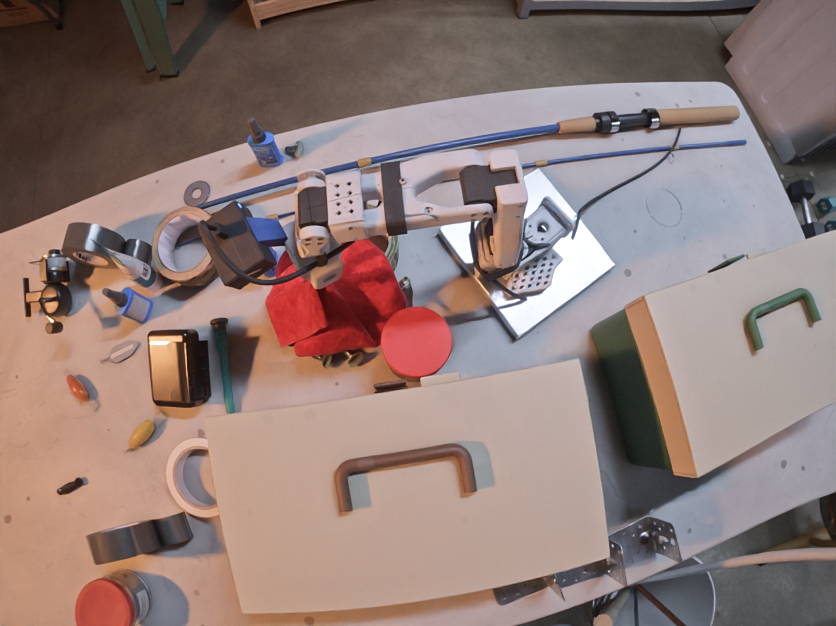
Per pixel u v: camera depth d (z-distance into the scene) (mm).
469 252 614
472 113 682
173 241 614
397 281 571
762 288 454
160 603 517
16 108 1556
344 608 381
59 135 1521
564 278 608
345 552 393
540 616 527
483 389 428
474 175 376
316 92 1542
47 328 519
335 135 670
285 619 521
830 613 1166
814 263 463
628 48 1631
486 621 525
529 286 603
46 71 1601
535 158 666
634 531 549
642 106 697
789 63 1362
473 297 619
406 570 390
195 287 617
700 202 659
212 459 409
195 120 1519
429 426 420
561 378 431
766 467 567
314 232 372
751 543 1213
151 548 478
